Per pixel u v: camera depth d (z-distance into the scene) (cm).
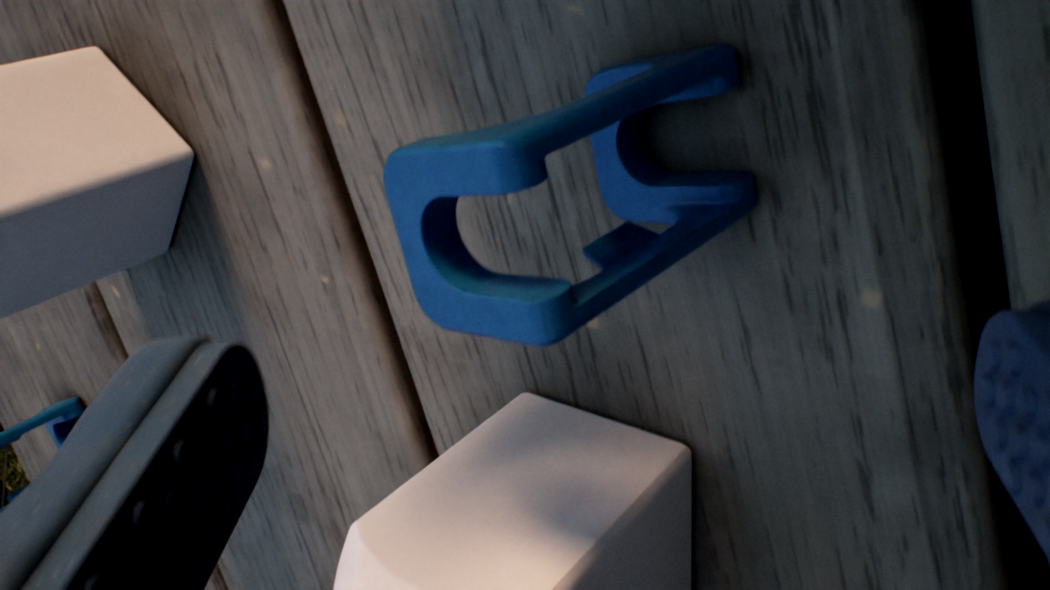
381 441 26.8
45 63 25.8
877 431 17.2
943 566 17.6
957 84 15.6
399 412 25.9
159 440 8.5
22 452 44.3
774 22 15.4
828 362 17.2
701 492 20.3
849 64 14.9
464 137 12.9
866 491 17.9
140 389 9.1
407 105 20.9
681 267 18.3
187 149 26.2
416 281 14.3
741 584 20.7
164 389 9.2
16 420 43.1
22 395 41.5
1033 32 13.3
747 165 16.6
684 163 17.4
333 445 28.4
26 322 38.1
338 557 30.9
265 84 23.6
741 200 16.1
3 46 30.4
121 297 32.6
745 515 19.9
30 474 44.9
